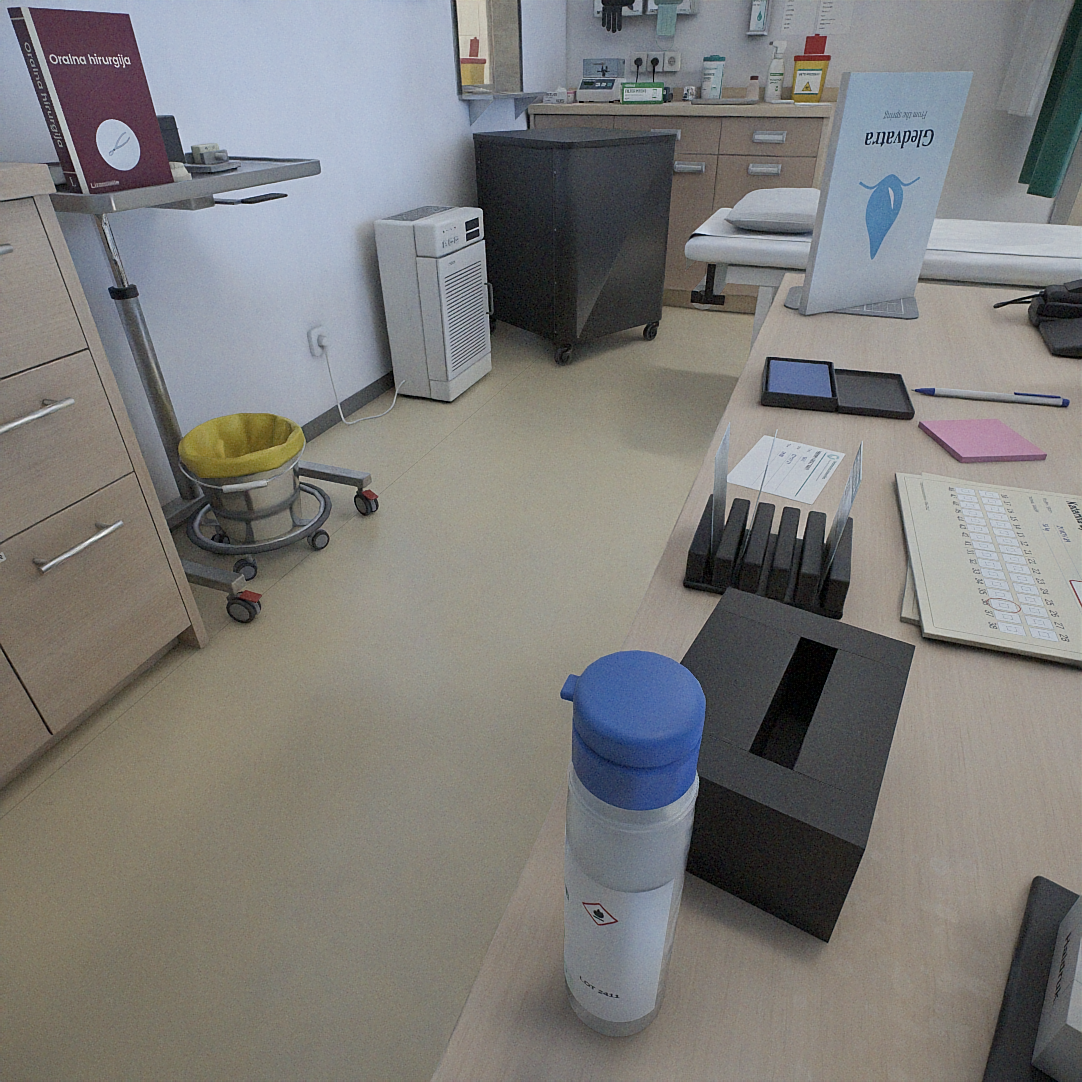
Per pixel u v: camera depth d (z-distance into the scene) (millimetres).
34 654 1165
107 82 1157
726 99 3335
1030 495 551
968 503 542
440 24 2627
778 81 3383
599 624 1576
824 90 3418
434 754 1278
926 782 339
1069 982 234
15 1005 936
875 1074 241
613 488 2091
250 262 1991
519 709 1367
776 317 982
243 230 1946
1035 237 2048
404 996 943
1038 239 2021
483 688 1414
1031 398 718
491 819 1165
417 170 2668
